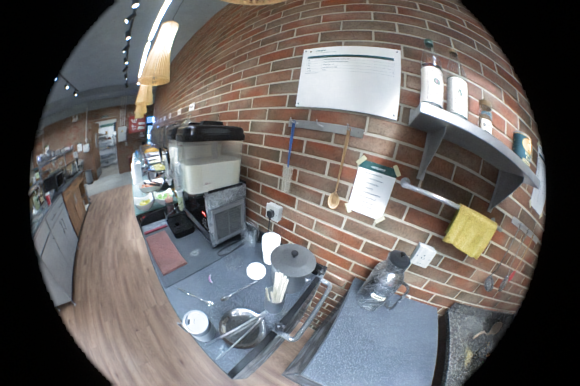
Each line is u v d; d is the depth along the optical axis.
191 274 0.577
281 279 0.469
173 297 0.436
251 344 0.350
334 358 0.276
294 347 0.799
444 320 0.295
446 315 0.300
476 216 0.231
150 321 0.629
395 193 0.475
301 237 0.789
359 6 0.267
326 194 0.648
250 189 0.933
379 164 0.487
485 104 0.104
